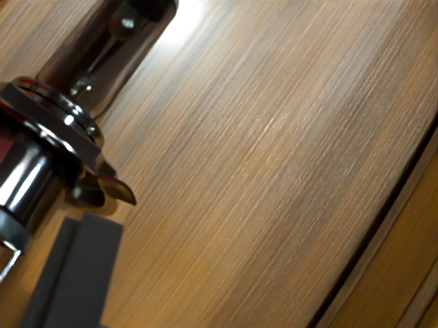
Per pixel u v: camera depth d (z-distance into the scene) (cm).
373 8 15.4
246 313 15.1
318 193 15.4
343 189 15.6
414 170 15.7
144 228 14.0
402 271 13.5
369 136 15.7
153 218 14.1
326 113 15.2
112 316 14.0
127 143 13.7
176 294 14.4
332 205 15.5
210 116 14.2
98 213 11.6
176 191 14.2
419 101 16.1
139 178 13.8
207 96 14.2
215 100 14.2
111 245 5.9
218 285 14.8
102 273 5.4
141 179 13.9
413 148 16.2
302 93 14.9
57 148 9.2
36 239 10.1
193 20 13.9
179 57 13.8
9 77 12.6
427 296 12.2
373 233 16.1
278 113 14.8
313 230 15.4
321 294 15.7
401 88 15.9
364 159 15.7
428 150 15.6
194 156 14.2
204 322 14.7
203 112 14.2
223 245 14.7
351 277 15.3
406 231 14.4
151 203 14.0
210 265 14.6
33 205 9.6
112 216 13.7
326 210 15.5
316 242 15.5
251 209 14.8
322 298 15.8
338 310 14.9
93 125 10.4
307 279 15.5
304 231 15.4
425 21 16.0
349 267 15.9
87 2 13.0
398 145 16.0
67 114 10.0
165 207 14.1
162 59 13.7
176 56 13.8
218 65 14.2
